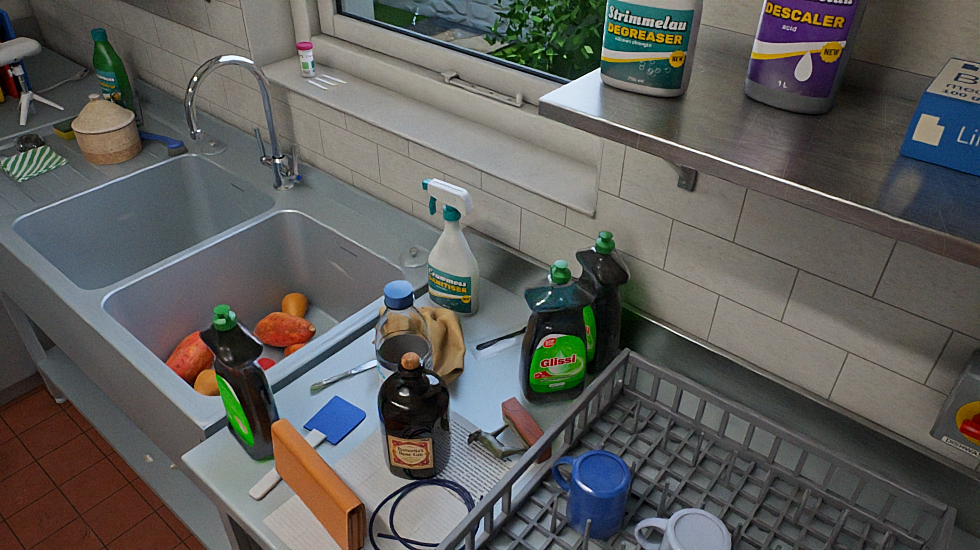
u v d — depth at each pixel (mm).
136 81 2175
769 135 737
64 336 1629
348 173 1660
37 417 2347
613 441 1125
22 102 2063
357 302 1691
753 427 1062
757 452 1092
